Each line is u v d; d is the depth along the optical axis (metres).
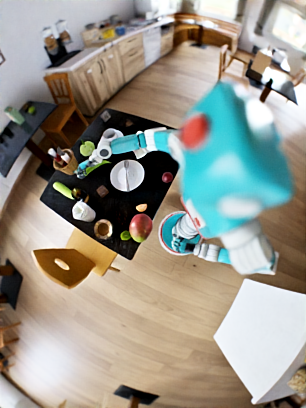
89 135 0.943
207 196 0.164
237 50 2.876
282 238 1.475
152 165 0.873
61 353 1.049
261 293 0.937
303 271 1.346
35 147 1.325
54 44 0.852
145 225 0.678
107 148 0.550
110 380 0.973
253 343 0.654
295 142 1.877
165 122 1.890
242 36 2.415
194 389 0.937
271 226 1.517
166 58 2.473
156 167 0.870
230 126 0.128
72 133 1.870
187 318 1.267
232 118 0.128
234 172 0.123
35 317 1.175
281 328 0.544
